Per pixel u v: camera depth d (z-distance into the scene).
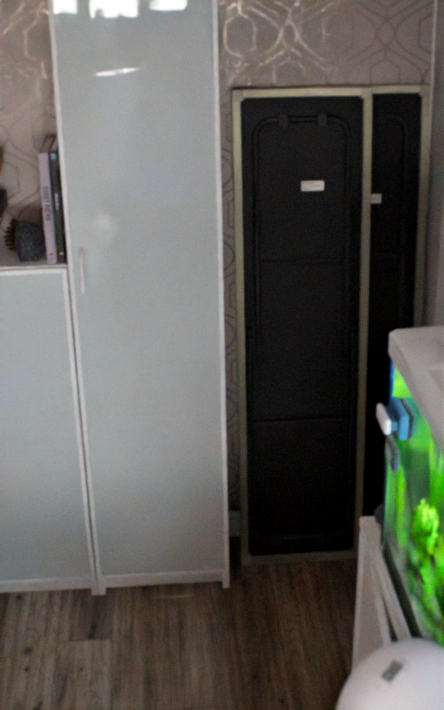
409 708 0.931
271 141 2.678
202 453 2.788
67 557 2.902
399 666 0.951
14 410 2.685
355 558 3.134
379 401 3.009
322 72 2.659
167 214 2.485
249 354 2.868
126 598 2.975
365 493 3.116
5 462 2.751
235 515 3.231
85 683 2.641
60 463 2.766
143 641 2.796
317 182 2.726
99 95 2.345
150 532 2.887
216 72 2.342
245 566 3.114
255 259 2.773
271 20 2.589
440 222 2.724
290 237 2.776
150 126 2.387
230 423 3.099
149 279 2.556
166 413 2.725
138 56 2.313
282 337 2.878
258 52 2.623
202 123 2.394
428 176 2.807
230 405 3.072
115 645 2.781
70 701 2.578
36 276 2.528
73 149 2.396
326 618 2.876
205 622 2.869
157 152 2.416
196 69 2.337
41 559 2.899
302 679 2.645
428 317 2.907
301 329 2.874
